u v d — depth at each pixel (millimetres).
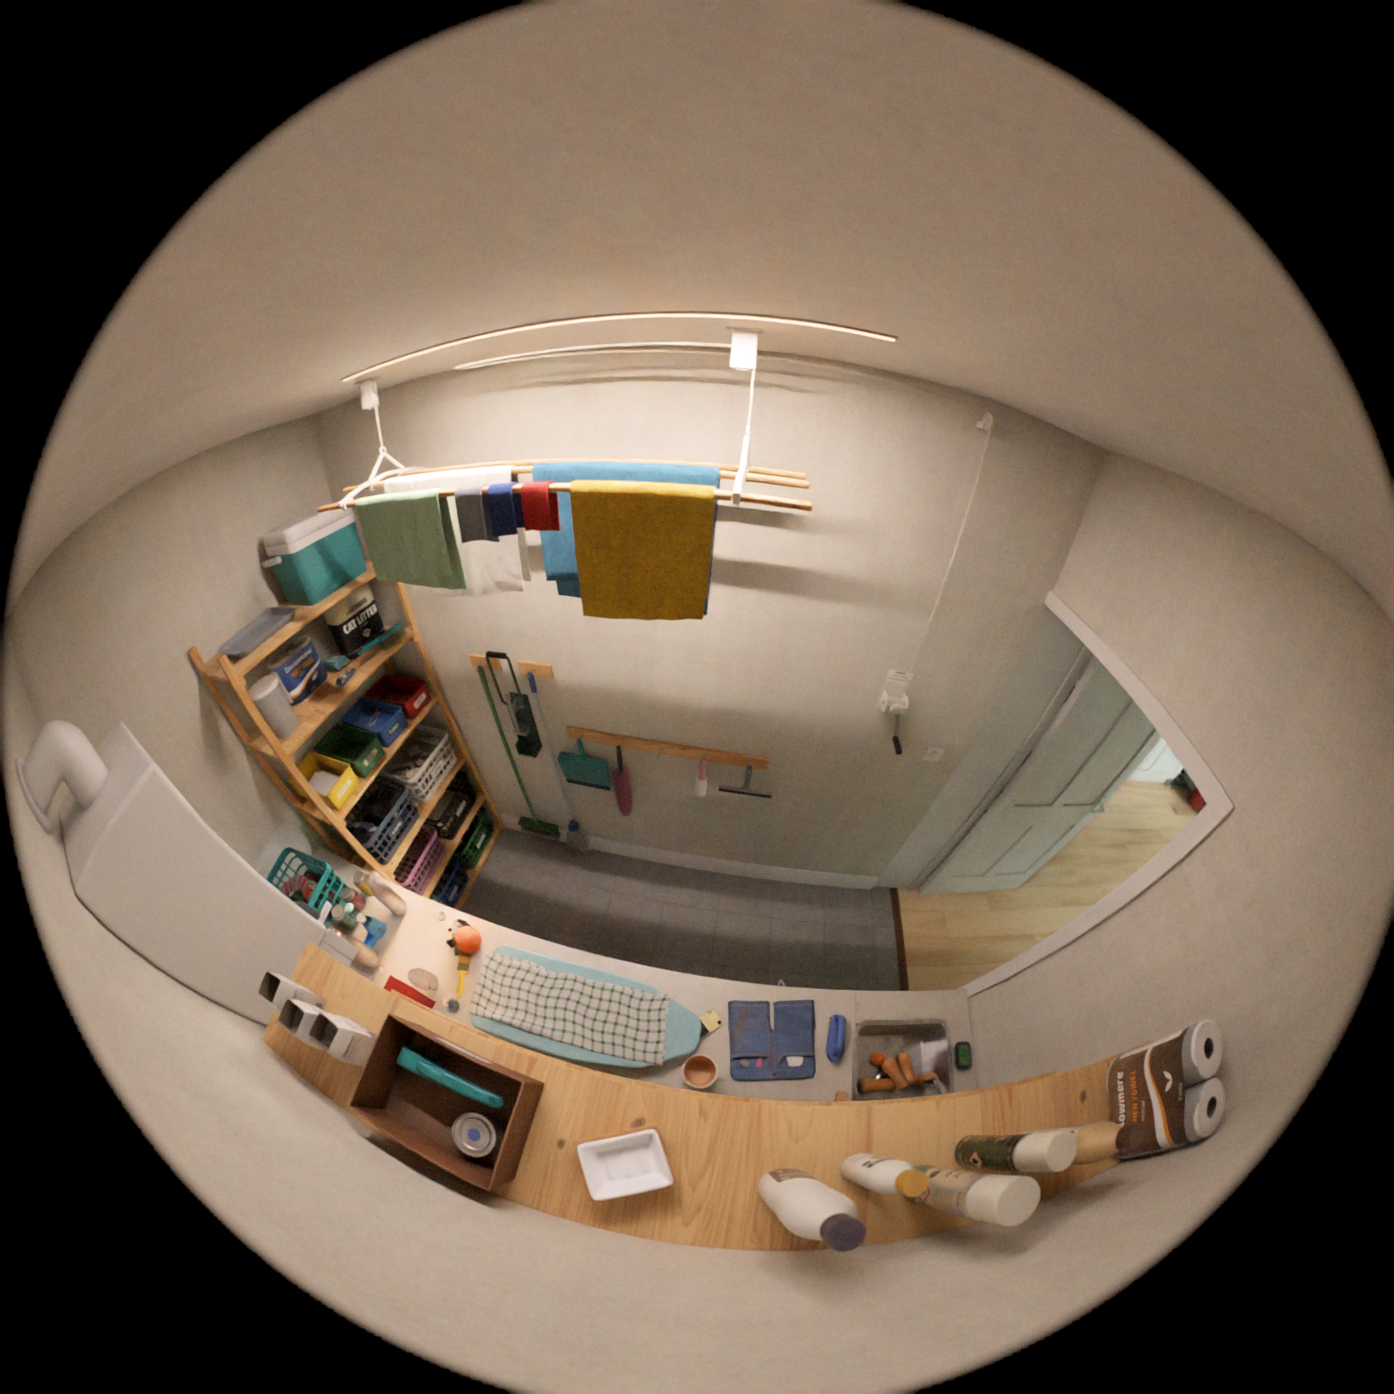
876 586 1243
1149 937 537
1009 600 1177
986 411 797
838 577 1247
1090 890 2291
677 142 97
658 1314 103
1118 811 2886
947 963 2013
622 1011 1062
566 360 921
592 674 1642
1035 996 839
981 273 190
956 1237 208
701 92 56
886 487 1046
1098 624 897
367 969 1041
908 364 690
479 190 113
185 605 673
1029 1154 226
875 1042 1172
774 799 1979
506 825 2578
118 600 389
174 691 664
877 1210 292
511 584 971
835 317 452
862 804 1921
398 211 103
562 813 2368
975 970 1957
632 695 1683
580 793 2195
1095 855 2534
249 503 845
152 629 549
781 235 214
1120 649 806
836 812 1985
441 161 71
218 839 383
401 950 1136
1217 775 463
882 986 1936
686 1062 949
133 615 462
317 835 1366
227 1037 224
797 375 896
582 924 2154
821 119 69
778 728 1683
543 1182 315
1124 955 590
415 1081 383
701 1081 963
